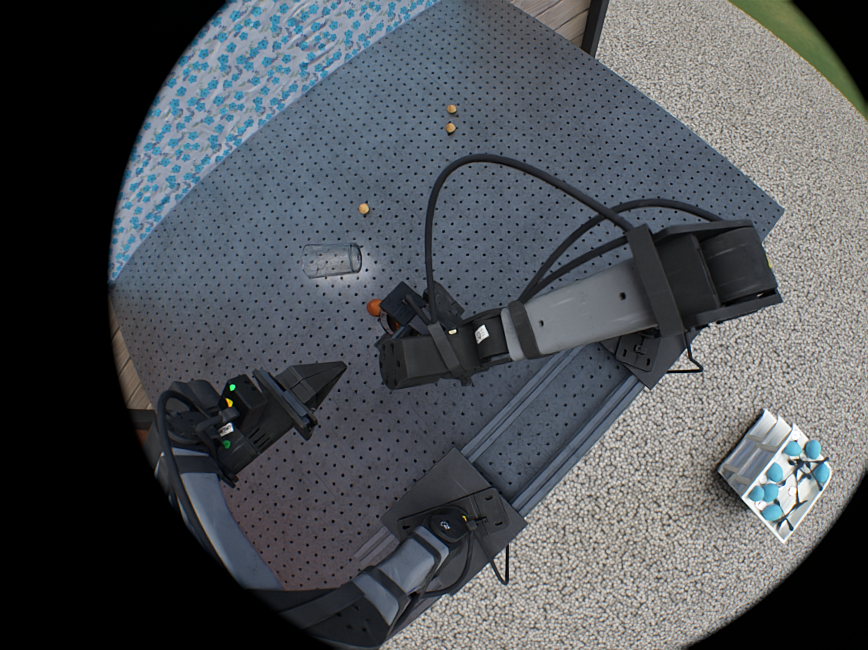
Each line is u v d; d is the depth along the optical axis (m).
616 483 1.425
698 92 1.930
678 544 1.356
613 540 1.366
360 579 0.290
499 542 0.575
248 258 0.743
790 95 1.947
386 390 0.675
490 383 0.678
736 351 1.560
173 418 0.299
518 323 0.356
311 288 0.726
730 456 1.396
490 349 0.386
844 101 1.963
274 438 0.398
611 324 0.300
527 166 0.292
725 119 1.884
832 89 1.985
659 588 1.309
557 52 0.884
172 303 0.717
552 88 0.853
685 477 1.427
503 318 0.376
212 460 0.298
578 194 0.280
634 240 0.268
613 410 0.637
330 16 0.752
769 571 1.301
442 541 0.451
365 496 0.625
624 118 0.831
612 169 0.794
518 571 1.338
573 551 1.357
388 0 0.828
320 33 0.767
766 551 1.329
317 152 0.810
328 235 0.756
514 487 0.631
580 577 1.329
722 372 1.537
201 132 0.714
